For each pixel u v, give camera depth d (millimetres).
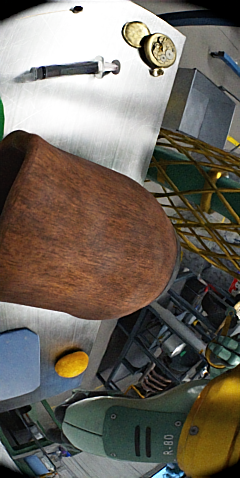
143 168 285
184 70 987
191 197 630
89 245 122
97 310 158
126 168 268
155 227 160
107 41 157
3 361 300
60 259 113
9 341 287
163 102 243
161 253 166
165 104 246
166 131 611
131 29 157
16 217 90
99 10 126
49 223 103
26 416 1995
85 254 122
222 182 535
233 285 1832
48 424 3518
